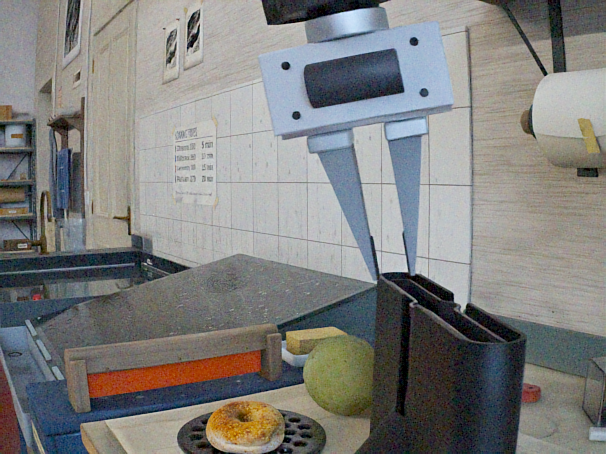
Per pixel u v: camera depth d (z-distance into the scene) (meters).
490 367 0.335
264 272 1.526
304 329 1.170
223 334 0.901
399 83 0.378
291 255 1.678
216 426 0.625
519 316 1.047
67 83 4.413
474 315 0.438
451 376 0.358
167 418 0.727
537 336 0.961
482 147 1.106
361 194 0.431
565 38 0.924
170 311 1.336
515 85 1.027
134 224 2.905
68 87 4.374
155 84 2.607
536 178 1.004
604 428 0.649
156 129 2.573
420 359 0.430
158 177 2.569
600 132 0.684
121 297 1.529
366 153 1.383
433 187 1.208
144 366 0.831
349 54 0.389
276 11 0.413
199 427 0.683
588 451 0.617
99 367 0.795
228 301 1.337
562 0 0.918
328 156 0.419
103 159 3.452
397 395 0.498
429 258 1.228
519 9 1.000
